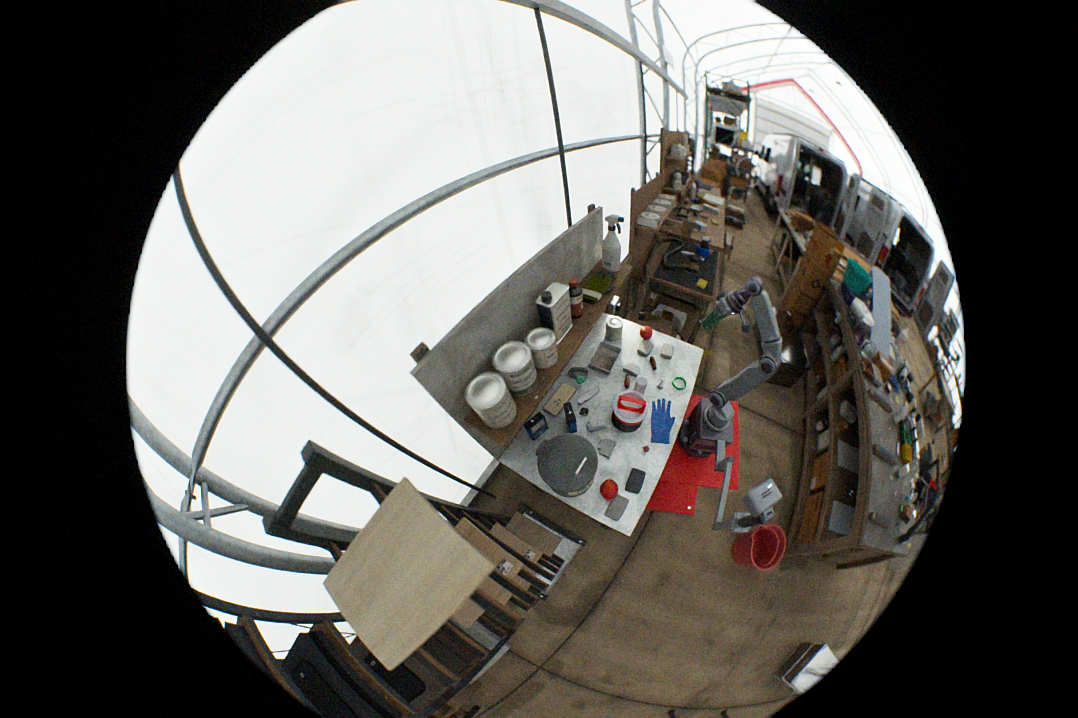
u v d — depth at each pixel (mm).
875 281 830
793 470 1353
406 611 269
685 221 1834
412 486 431
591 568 1329
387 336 796
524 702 620
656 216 1365
